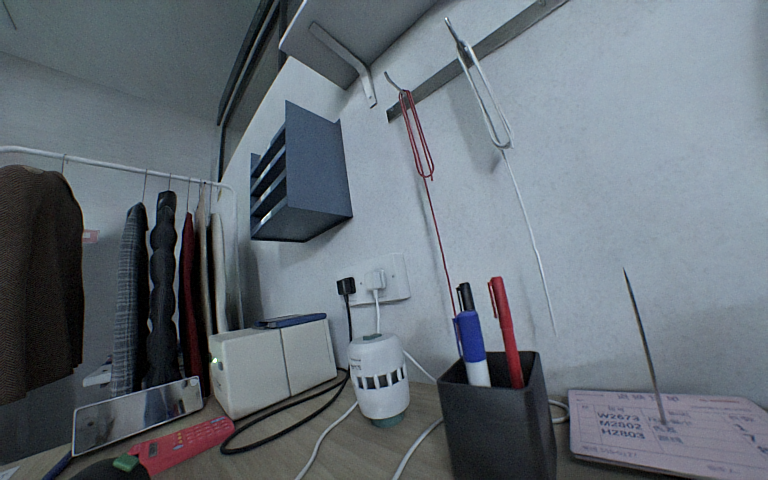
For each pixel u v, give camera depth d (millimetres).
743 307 150
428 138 395
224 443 231
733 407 125
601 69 225
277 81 960
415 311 401
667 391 180
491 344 309
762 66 141
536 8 266
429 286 385
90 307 1298
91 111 1508
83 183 1406
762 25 139
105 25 1230
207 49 1602
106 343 1313
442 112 377
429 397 303
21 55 1207
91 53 1353
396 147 445
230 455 215
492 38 310
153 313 445
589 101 235
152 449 208
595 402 182
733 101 155
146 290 748
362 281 445
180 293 779
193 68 1717
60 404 1063
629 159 211
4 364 282
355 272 459
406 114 394
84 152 1438
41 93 1283
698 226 173
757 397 139
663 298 189
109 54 1401
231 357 310
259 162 529
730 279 157
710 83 165
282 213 438
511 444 125
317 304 611
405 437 221
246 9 1407
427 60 400
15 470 187
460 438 148
